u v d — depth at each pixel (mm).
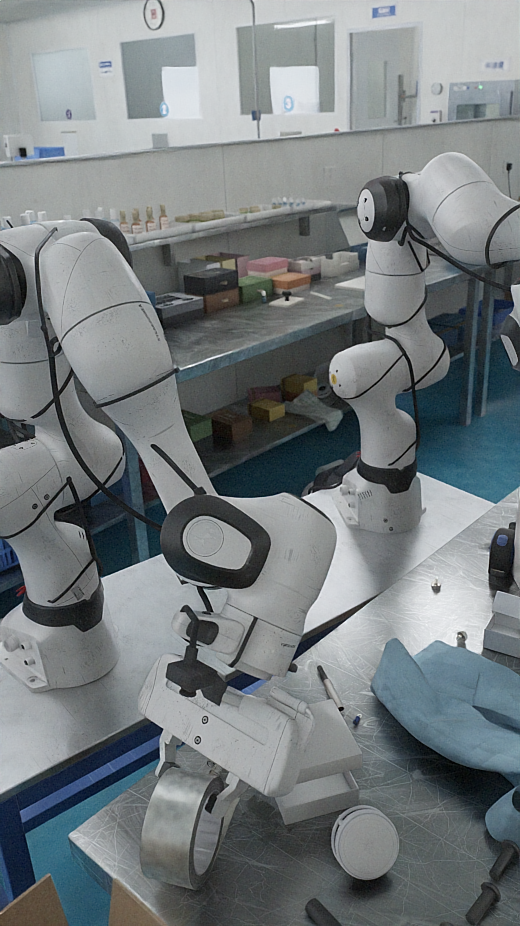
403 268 1422
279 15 9174
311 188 3720
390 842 789
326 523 828
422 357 1523
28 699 1221
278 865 817
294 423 3361
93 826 870
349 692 1049
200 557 798
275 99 10988
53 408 1076
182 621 798
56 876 1674
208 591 1471
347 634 1163
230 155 3295
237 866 818
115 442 1192
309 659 1114
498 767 858
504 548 1264
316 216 3797
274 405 3417
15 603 2609
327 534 827
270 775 755
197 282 2859
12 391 1049
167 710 844
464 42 7869
